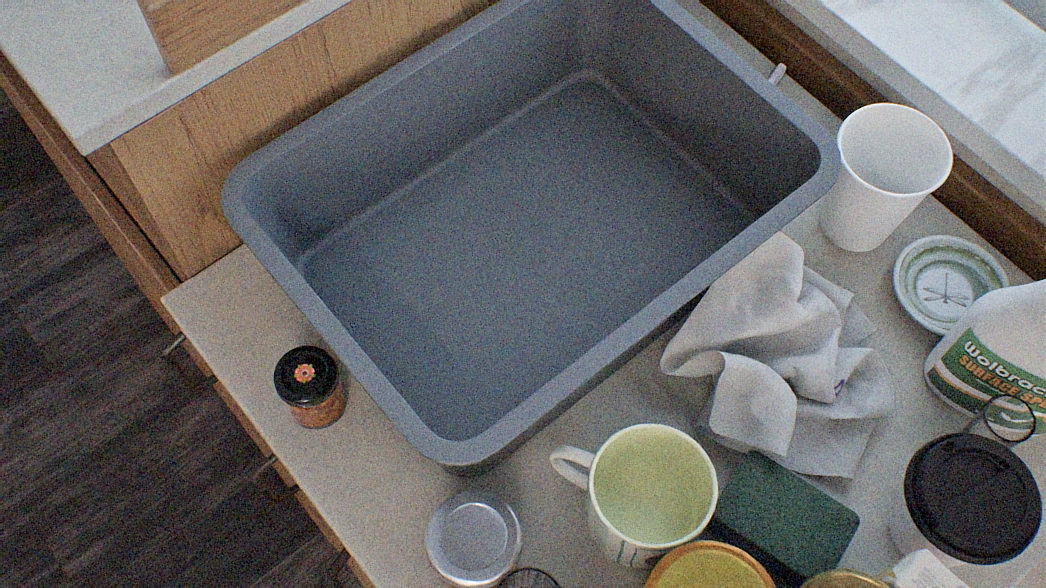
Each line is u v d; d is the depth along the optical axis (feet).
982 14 2.960
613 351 2.332
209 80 2.384
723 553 2.183
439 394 2.706
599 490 2.586
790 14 3.299
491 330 2.794
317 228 2.864
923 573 2.173
